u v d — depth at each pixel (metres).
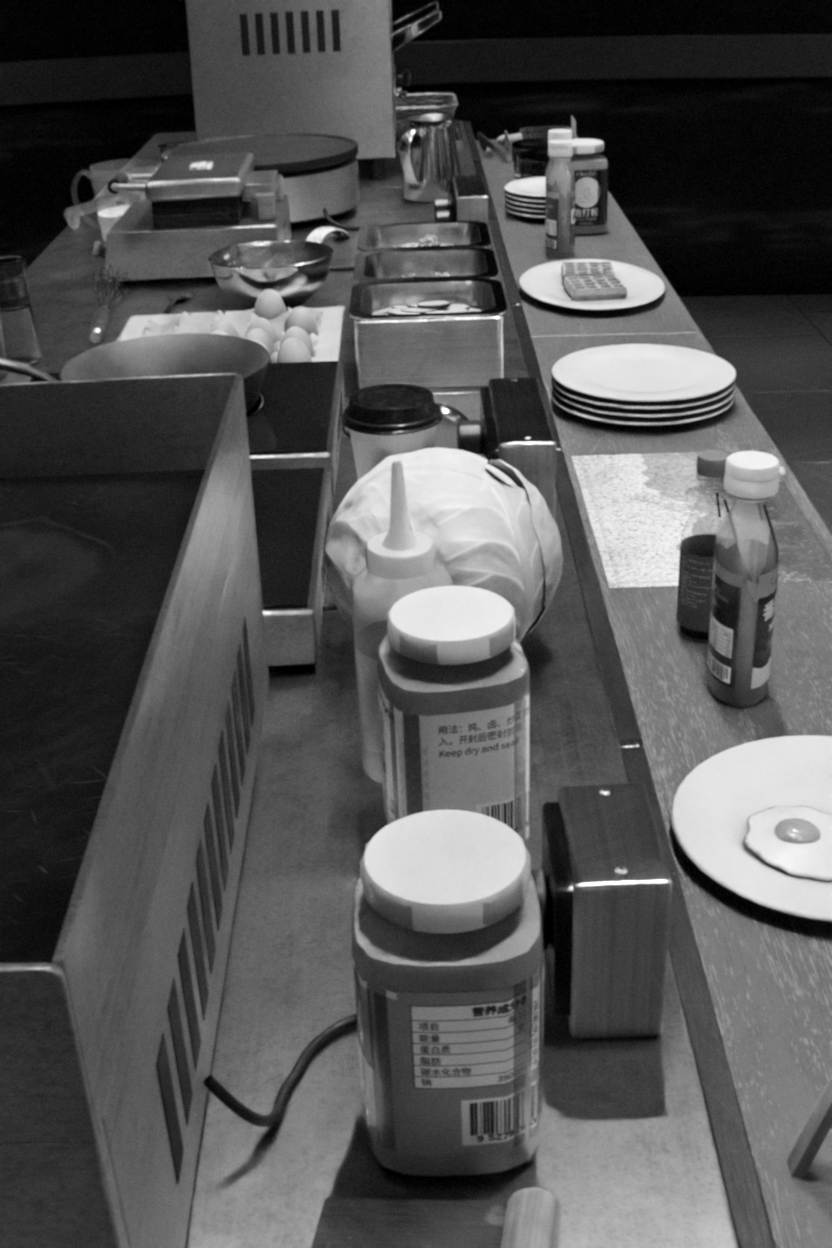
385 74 2.919
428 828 0.697
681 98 5.226
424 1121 0.696
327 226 2.641
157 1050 0.601
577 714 1.109
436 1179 0.718
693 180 5.363
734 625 1.174
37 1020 0.462
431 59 5.125
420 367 1.785
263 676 1.051
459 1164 0.710
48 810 0.647
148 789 0.607
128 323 2.017
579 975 0.779
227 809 0.837
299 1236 0.688
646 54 5.124
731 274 5.526
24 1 5.032
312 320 1.927
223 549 0.863
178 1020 0.650
